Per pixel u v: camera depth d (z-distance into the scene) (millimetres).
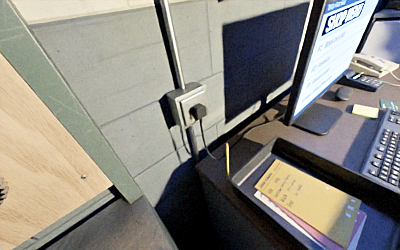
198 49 440
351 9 417
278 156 542
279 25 638
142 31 333
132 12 309
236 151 592
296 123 647
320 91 567
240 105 700
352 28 497
